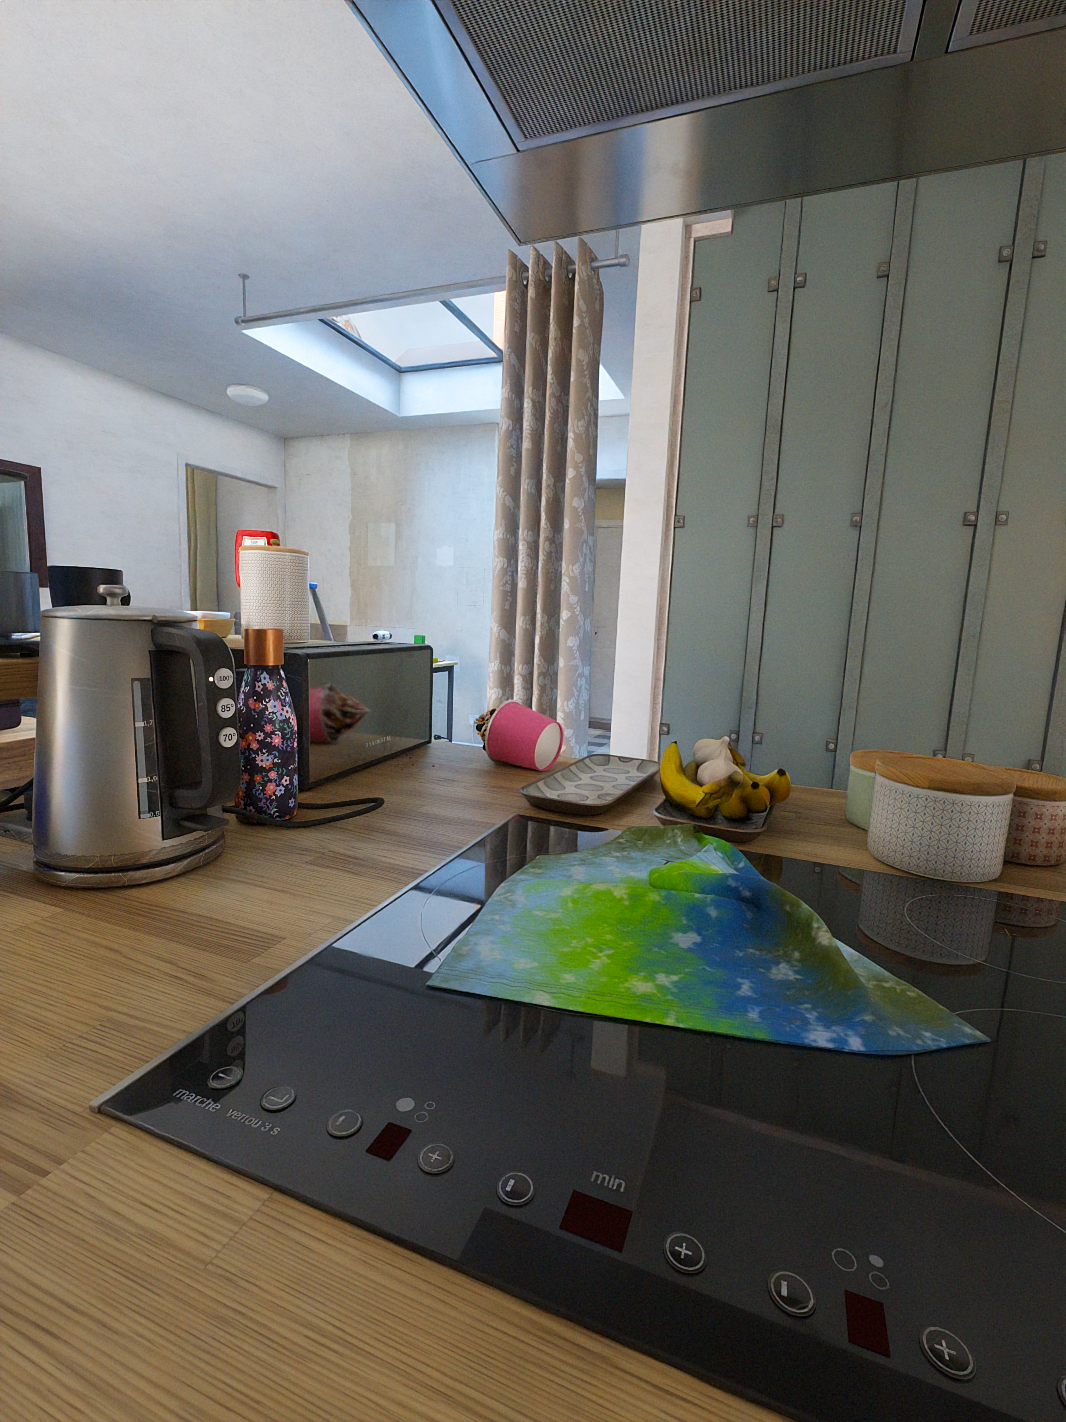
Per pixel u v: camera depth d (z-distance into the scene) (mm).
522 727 1023
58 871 549
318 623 5635
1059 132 629
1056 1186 291
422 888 576
